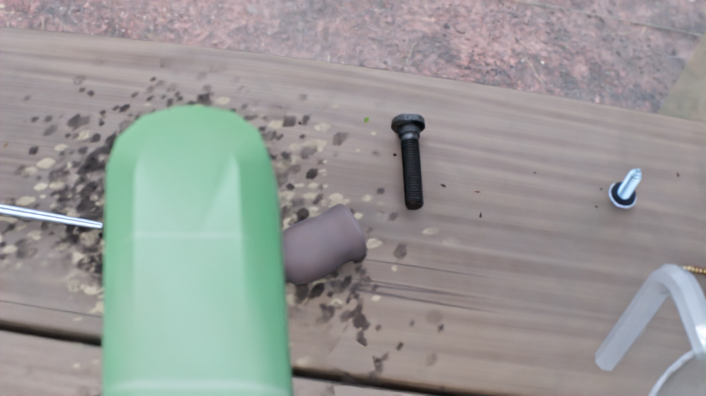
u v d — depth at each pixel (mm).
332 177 491
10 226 475
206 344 148
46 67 524
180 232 157
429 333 452
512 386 439
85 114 509
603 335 451
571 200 486
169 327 149
